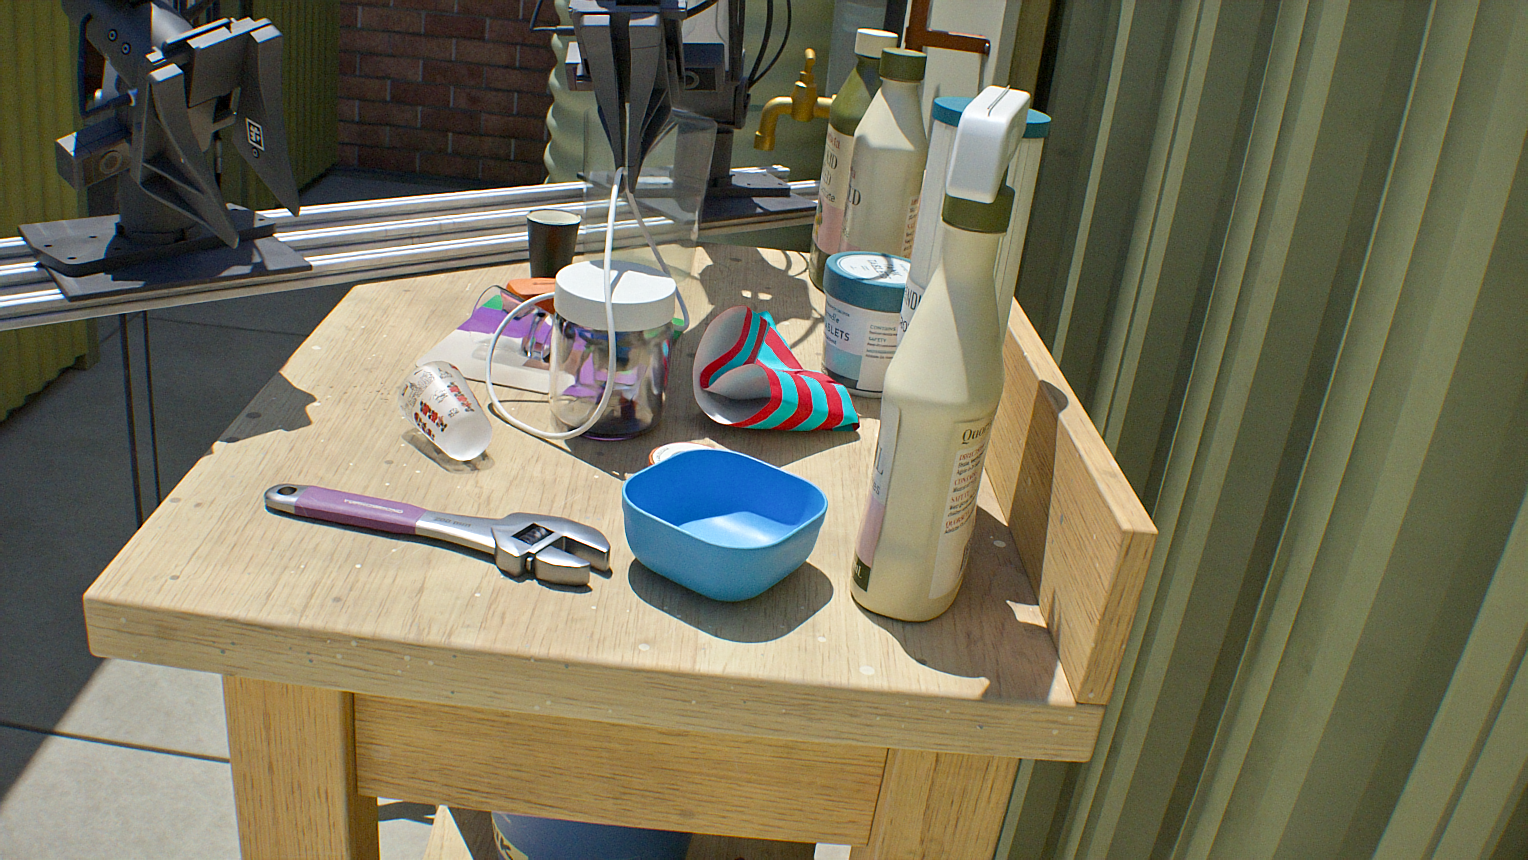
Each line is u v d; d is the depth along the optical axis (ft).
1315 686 2.013
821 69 7.560
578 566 2.137
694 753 2.316
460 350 3.066
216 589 2.002
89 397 8.779
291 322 10.597
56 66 8.196
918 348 2.047
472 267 3.683
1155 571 2.999
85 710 5.688
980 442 2.089
